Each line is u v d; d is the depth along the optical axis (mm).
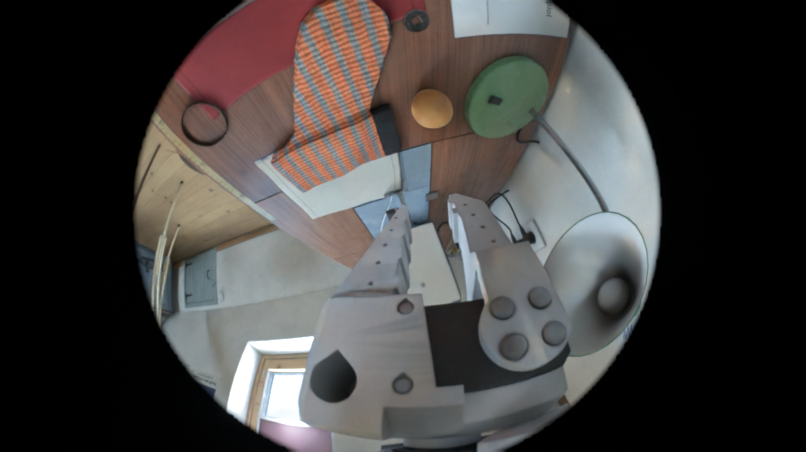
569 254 174
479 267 51
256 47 121
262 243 1669
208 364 772
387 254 78
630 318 63
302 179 287
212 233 1507
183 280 1583
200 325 1184
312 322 1142
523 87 224
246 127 195
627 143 163
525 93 234
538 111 283
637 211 172
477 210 90
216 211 1289
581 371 295
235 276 1555
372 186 386
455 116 285
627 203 193
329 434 564
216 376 688
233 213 1396
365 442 432
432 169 396
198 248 1624
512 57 193
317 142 238
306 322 1150
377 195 421
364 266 75
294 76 166
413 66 198
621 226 109
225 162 222
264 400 739
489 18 145
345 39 144
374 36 149
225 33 89
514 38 171
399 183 403
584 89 206
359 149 272
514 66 197
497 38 172
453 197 105
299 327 1115
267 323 1182
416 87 226
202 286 1534
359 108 223
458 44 179
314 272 1511
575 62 192
